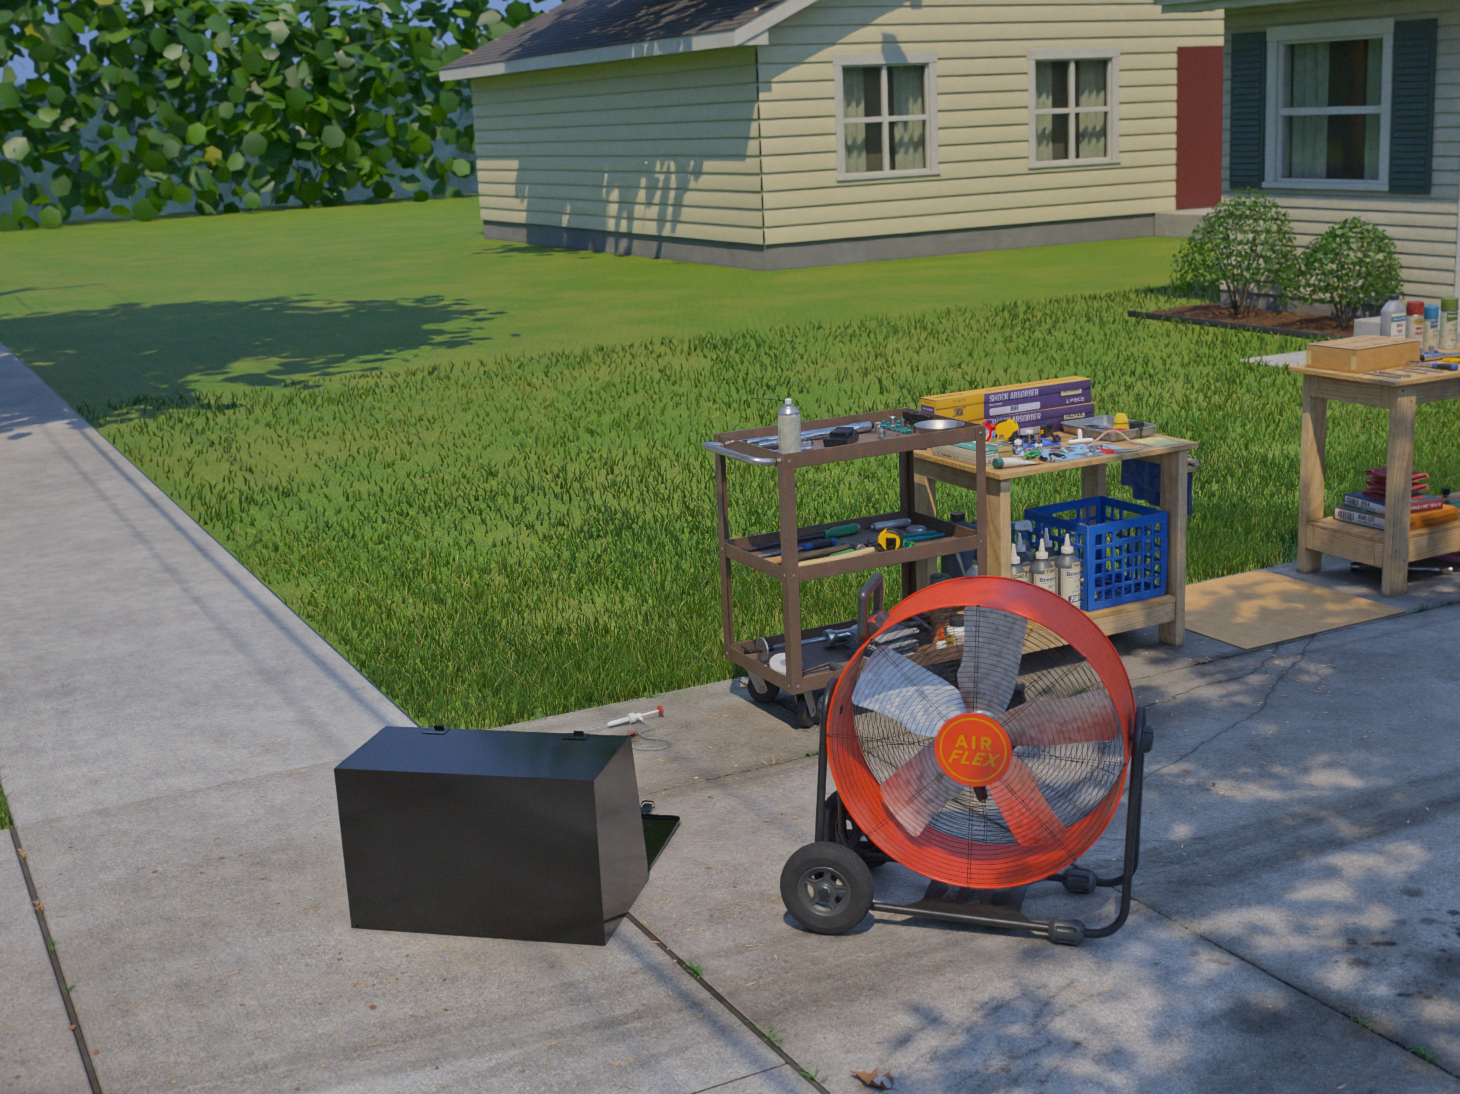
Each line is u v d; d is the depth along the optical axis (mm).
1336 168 14951
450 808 3876
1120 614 5648
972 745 3749
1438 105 12517
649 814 4550
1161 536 5708
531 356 13442
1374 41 13188
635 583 6831
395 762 3939
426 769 3887
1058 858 3756
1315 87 13818
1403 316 6519
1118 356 12199
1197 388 10661
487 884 3902
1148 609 5700
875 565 5113
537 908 3888
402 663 5939
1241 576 6555
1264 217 14211
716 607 6332
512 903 3899
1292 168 14109
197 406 11822
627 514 7799
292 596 6823
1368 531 6342
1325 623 5932
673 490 8389
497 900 3906
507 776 3824
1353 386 6223
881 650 3905
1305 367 6383
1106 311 14798
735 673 5675
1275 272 13557
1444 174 12567
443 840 3900
